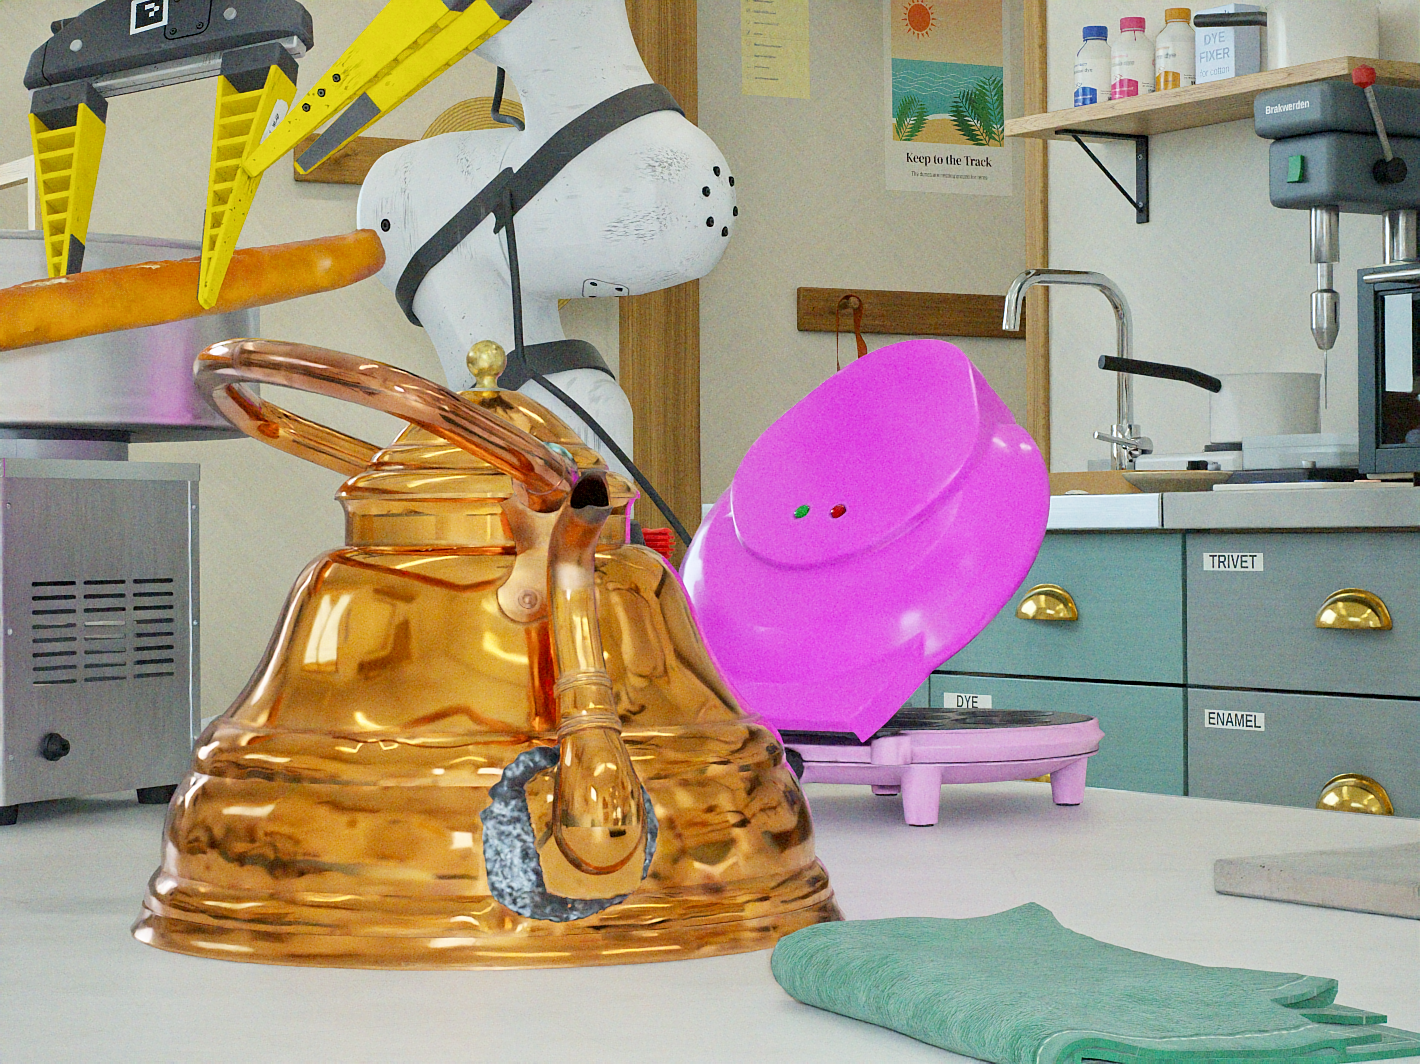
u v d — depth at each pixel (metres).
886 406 1.611
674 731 1.097
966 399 1.587
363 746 1.073
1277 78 3.792
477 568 1.104
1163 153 4.229
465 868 1.051
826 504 1.575
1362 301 3.364
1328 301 3.558
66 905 1.236
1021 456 1.570
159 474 1.686
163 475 1.689
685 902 1.071
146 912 1.129
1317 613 3.068
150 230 5.035
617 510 1.152
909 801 1.534
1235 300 4.109
